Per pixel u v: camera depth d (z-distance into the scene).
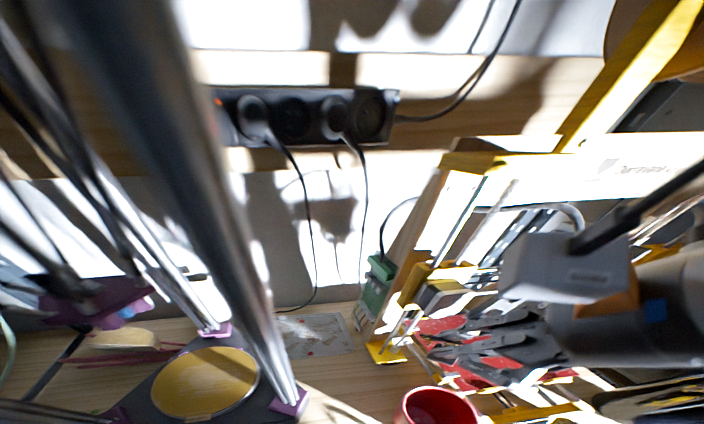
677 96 0.330
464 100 0.291
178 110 0.050
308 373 0.456
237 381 0.358
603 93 0.151
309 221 0.374
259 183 0.363
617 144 0.185
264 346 0.153
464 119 0.309
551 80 0.287
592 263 0.081
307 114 0.265
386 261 0.326
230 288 0.109
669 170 0.213
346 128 0.264
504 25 0.257
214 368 0.379
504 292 0.095
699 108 0.316
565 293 0.086
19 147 0.270
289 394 0.267
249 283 0.102
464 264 0.233
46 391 0.432
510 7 0.246
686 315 0.084
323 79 0.257
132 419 0.328
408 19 0.244
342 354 0.494
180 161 0.058
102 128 0.266
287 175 0.359
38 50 0.067
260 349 0.168
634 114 0.337
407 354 0.491
